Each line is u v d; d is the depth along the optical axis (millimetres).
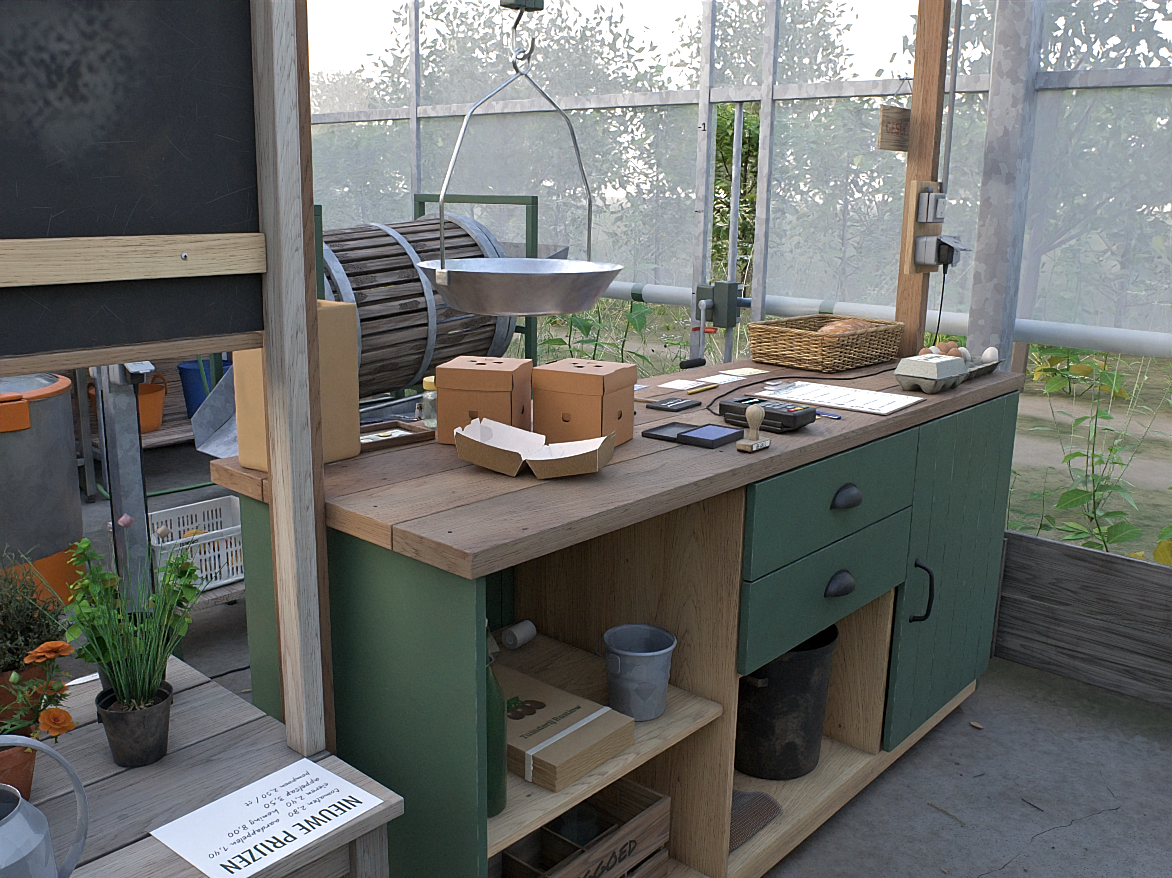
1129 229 6463
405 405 3891
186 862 1082
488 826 1432
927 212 2563
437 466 1595
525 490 1476
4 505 2488
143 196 1069
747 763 2203
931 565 2301
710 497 1740
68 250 1004
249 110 1142
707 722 1761
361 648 1445
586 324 5285
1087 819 2249
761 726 2166
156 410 4711
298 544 1231
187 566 1401
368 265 3098
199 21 1082
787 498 1761
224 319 1161
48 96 983
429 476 1537
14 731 1164
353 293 3023
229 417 3253
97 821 1146
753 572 1715
